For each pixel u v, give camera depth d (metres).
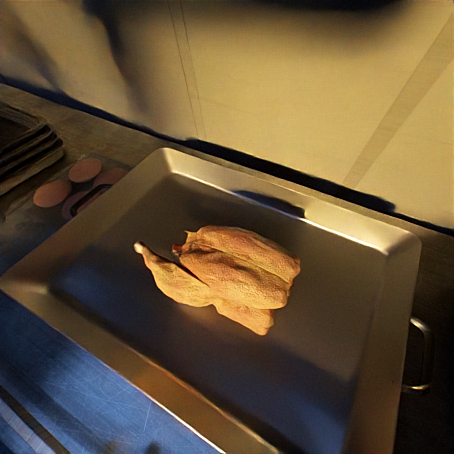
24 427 0.238
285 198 0.394
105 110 0.637
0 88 0.713
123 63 0.463
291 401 0.270
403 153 0.348
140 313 0.329
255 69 0.347
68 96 0.669
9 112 0.501
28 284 0.324
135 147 0.548
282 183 0.474
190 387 0.278
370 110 0.320
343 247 0.385
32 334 0.318
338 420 0.261
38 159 0.468
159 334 0.313
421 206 0.412
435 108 0.286
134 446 0.253
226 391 0.276
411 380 0.283
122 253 0.384
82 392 0.280
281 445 0.250
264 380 0.282
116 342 0.302
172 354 0.299
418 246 0.315
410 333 0.312
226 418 0.258
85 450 0.252
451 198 0.374
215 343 0.306
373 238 0.369
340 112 0.341
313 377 0.283
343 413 0.264
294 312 0.327
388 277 0.343
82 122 0.610
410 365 0.292
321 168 0.448
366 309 0.328
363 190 0.444
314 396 0.273
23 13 0.482
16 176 0.458
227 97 0.412
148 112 0.554
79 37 0.463
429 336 0.253
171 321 0.322
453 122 0.289
